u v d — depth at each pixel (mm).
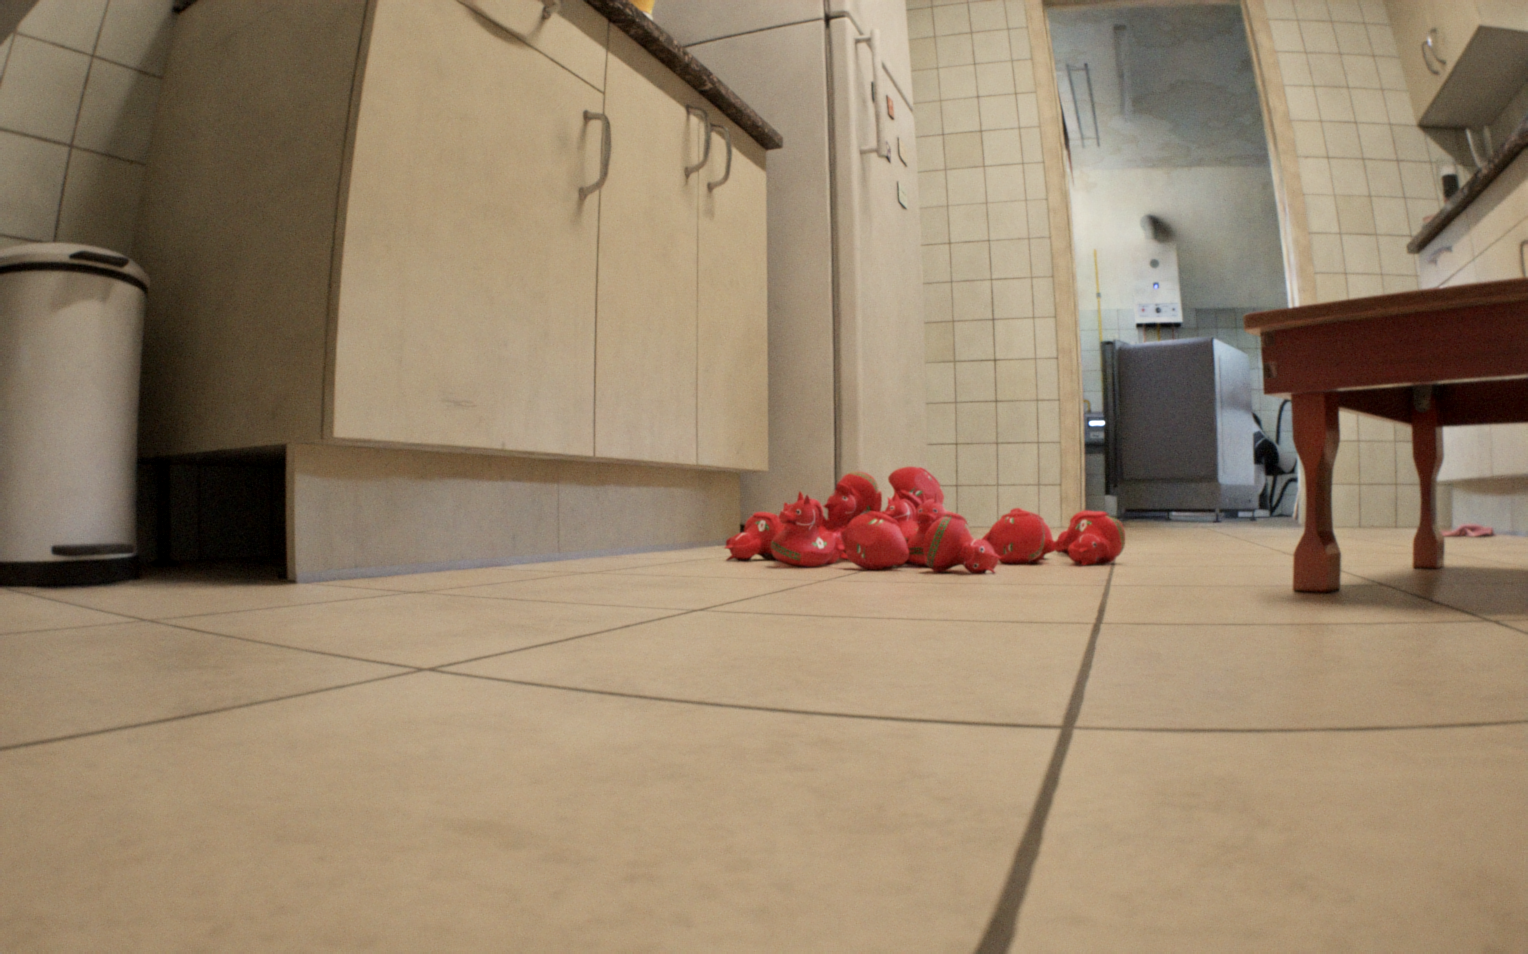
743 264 1804
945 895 173
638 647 516
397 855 189
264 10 954
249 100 950
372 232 897
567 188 1235
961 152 3216
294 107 907
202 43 1019
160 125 1054
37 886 135
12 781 192
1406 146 2504
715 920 165
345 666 426
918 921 162
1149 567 1089
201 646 458
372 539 995
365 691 369
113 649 423
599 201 1317
